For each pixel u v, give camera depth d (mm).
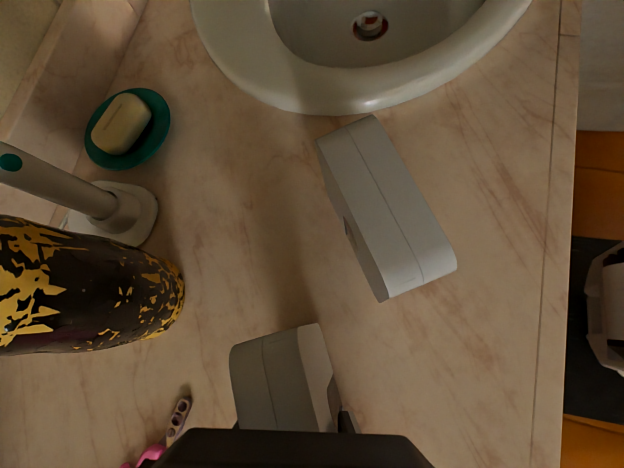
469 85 298
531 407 223
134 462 259
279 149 315
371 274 205
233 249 294
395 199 166
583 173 1020
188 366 272
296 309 270
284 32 416
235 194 310
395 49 484
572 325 769
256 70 318
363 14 493
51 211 337
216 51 334
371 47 493
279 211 297
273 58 319
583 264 801
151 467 117
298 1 468
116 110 319
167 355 278
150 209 308
